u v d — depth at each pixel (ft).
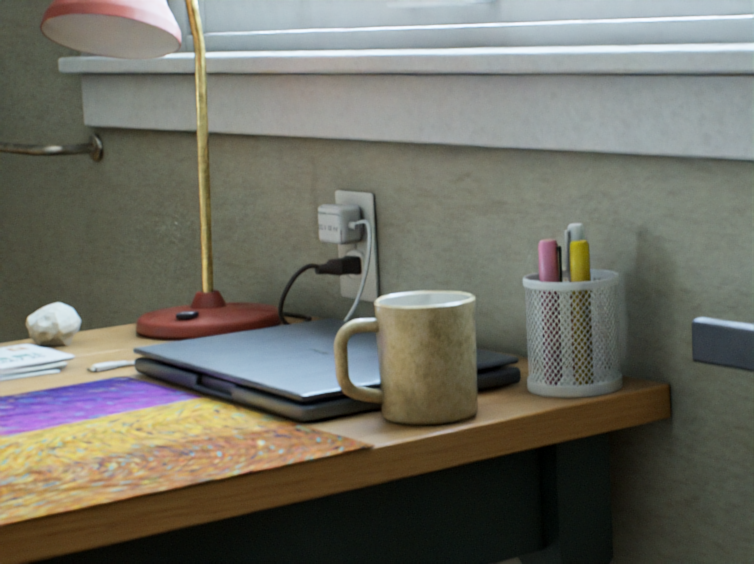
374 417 5.016
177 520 4.350
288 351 5.591
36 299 8.696
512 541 5.192
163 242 7.629
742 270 5.023
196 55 6.501
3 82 8.690
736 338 3.825
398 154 6.230
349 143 6.455
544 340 5.168
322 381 5.107
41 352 6.015
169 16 5.869
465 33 6.268
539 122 5.552
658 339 5.323
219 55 6.880
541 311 5.256
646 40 5.572
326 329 5.957
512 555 5.196
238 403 5.275
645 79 5.164
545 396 5.193
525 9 6.049
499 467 5.140
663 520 5.401
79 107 8.090
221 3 7.574
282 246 6.892
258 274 7.056
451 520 5.053
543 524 5.257
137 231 7.800
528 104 5.582
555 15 5.935
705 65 4.875
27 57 8.447
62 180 8.315
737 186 4.999
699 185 5.113
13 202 8.767
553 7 5.938
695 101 5.020
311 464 4.566
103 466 4.567
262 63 6.623
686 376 5.249
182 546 4.547
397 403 4.892
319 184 6.640
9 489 4.377
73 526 4.187
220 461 4.568
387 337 4.878
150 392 5.462
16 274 8.842
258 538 4.679
